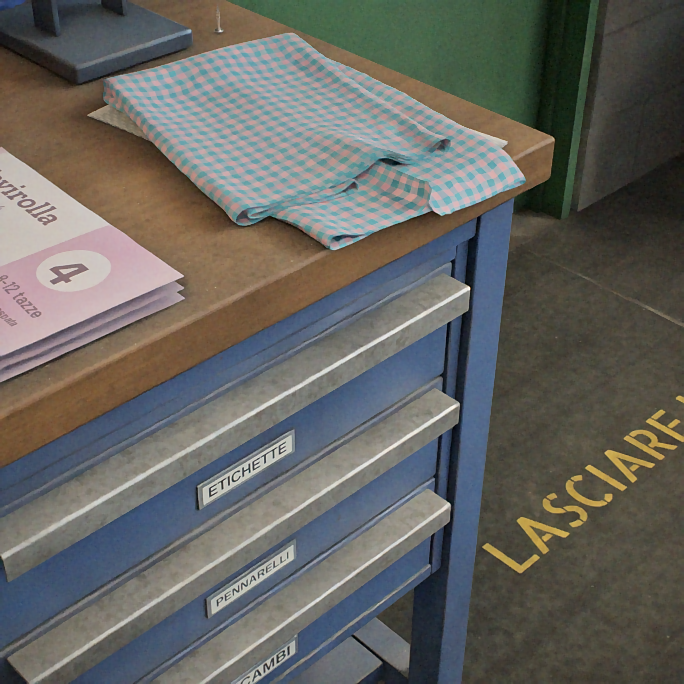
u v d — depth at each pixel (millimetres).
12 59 1101
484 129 995
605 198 2691
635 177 2761
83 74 1047
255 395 877
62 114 1010
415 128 961
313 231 840
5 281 756
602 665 1645
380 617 1710
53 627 856
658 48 2580
